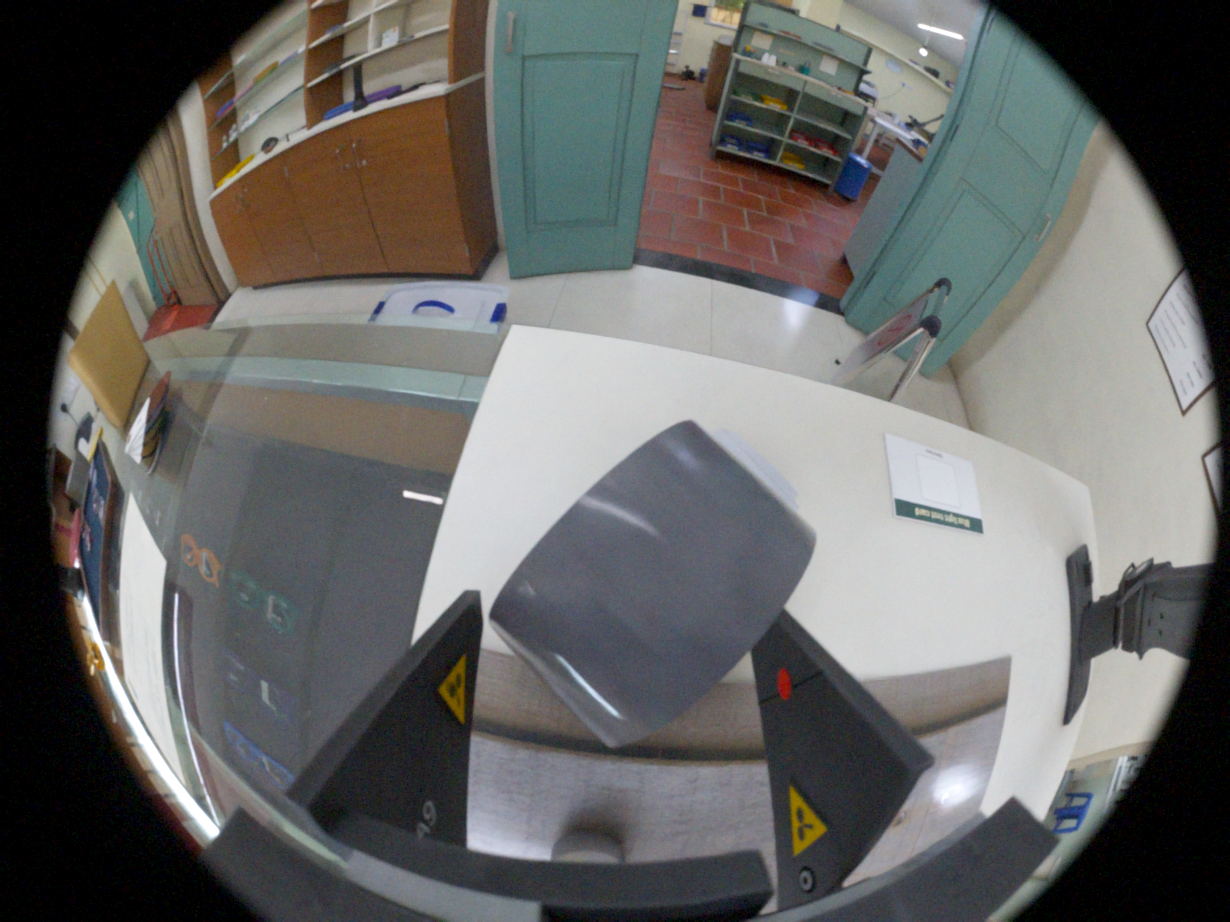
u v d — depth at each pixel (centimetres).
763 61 149.7
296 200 91.5
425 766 5.4
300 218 100.6
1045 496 22.8
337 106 70.5
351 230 112.5
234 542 30.8
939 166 81.9
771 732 7.7
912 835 11.3
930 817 11.7
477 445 18.7
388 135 78.1
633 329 142.6
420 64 68.5
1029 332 105.0
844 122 190.4
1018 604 18.2
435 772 5.7
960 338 129.5
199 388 25.9
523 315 140.2
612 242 142.7
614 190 121.7
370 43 39.2
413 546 35.9
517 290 145.8
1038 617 17.9
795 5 120.1
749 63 150.2
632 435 19.9
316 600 30.5
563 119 91.4
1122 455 50.7
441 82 72.9
